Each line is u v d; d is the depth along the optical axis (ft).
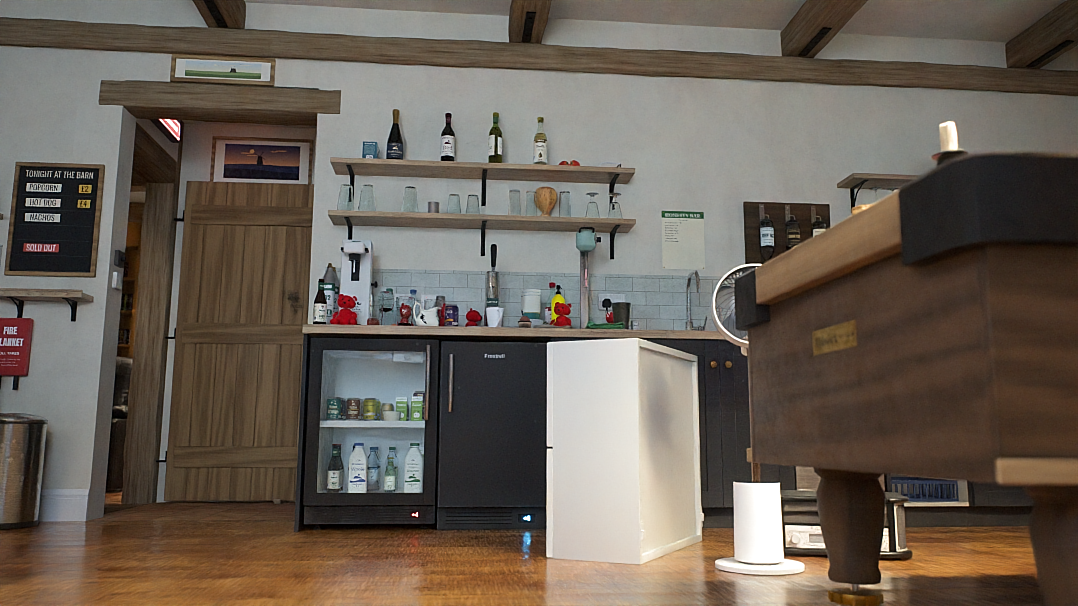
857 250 5.149
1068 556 4.148
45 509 13.903
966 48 16.990
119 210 15.079
